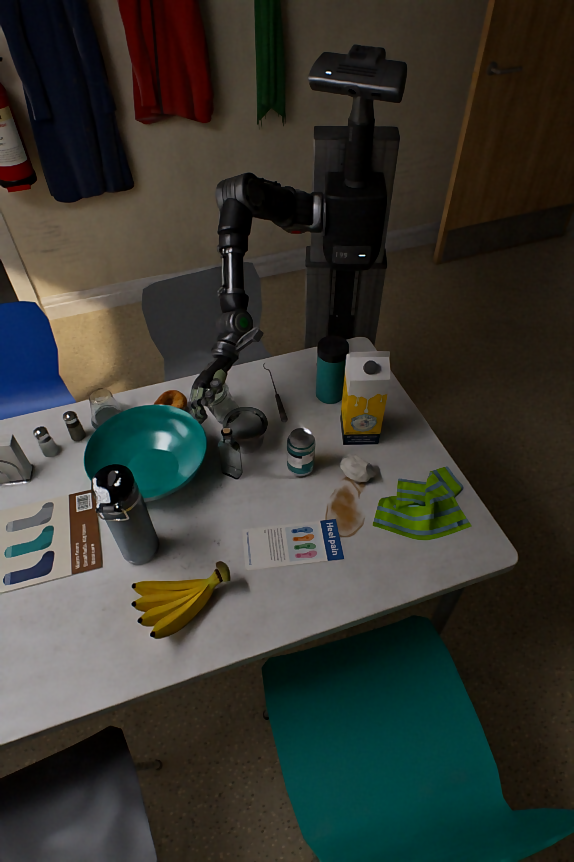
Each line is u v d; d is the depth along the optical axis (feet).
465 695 4.102
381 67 3.900
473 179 9.465
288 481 4.249
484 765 3.814
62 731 5.298
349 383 3.984
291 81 8.150
